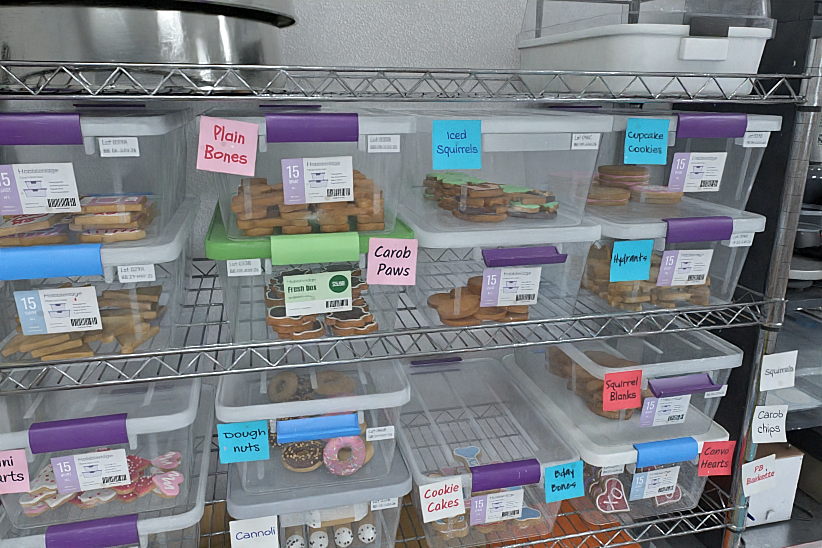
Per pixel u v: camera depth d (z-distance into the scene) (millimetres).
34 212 705
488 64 1224
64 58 660
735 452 1200
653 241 900
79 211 715
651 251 906
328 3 1124
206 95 683
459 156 784
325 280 803
